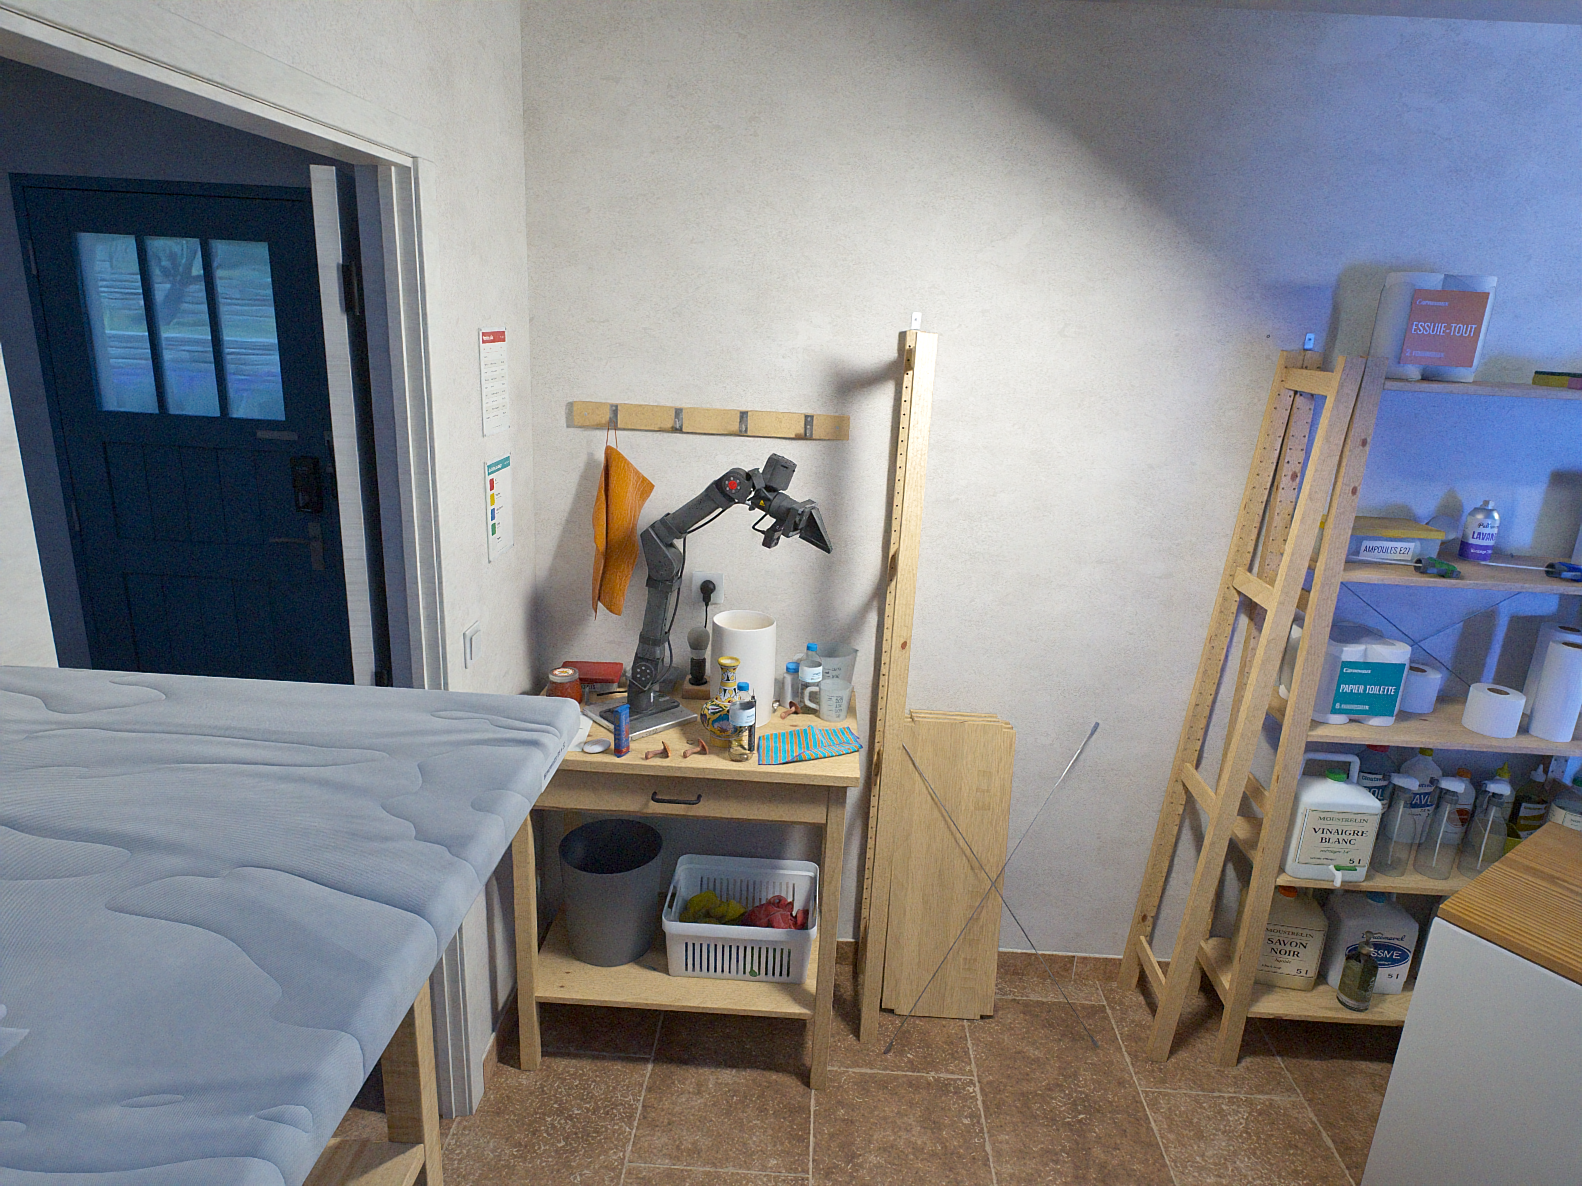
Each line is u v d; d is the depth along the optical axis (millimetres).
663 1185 2034
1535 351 2234
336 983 463
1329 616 2106
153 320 2959
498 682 2217
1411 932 2428
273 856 562
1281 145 2130
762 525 2409
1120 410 2302
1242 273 2207
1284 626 2116
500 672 2227
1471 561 2260
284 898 524
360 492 1780
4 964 464
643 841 2509
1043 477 2353
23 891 519
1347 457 2009
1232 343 2251
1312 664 2138
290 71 1230
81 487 3103
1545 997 1679
